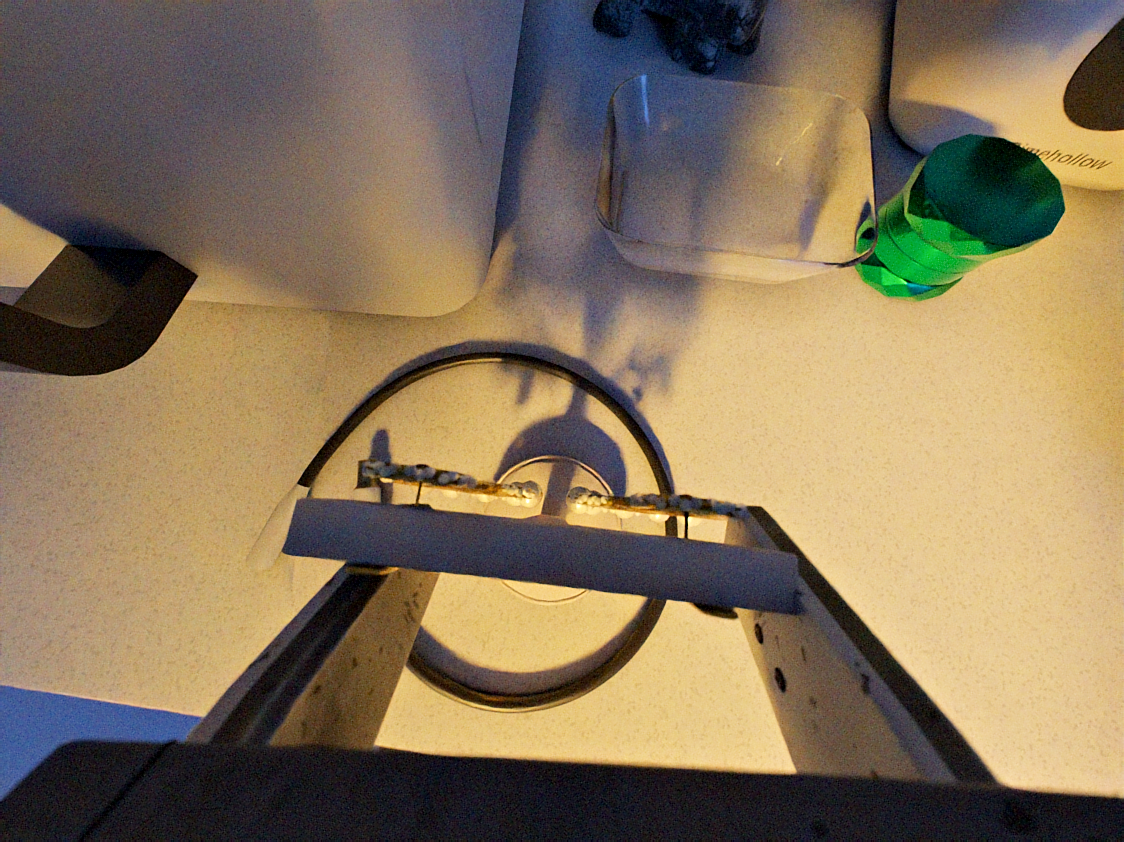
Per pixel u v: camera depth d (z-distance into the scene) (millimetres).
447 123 124
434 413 206
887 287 218
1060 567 188
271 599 183
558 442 202
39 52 84
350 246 140
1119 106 196
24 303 140
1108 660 179
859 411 208
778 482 198
